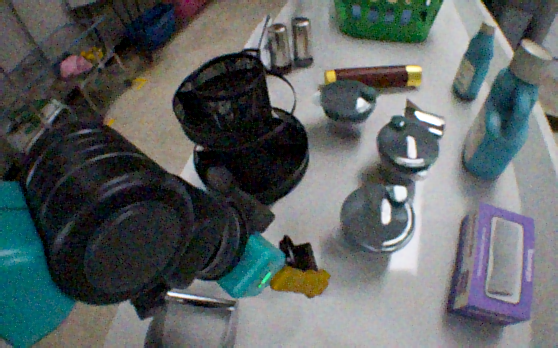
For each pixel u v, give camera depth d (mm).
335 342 358
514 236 335
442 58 714
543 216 380
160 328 377
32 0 1539
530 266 312
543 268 342
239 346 365
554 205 365
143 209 103
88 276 92
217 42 2471
